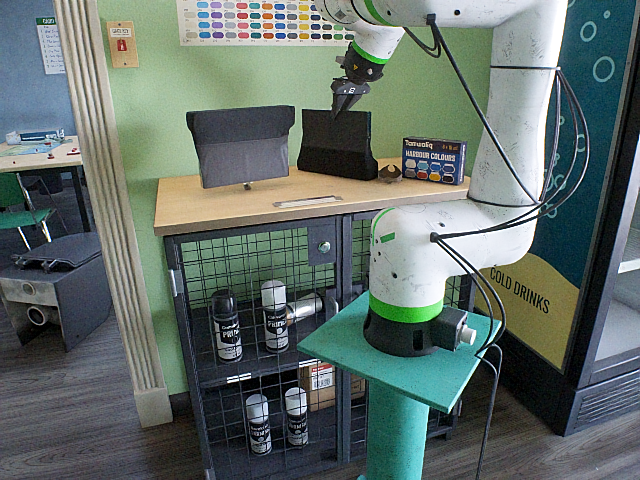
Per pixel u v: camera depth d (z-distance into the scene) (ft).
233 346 3.490
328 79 4.493
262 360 3.870
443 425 4.710
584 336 4.249
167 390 5.163
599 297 4.028
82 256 6.726
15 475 4.440
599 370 4.439
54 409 5.400
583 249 4.130
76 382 5.903
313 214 3.226
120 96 3.938
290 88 4.403
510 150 2.257
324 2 2.950
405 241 2.259
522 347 5.140
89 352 6.568
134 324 4.681
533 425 5.007
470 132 5.255
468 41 4.835
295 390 4.354
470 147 5.329
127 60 3.819
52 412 5.349
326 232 3.364
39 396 5.627
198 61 4.046
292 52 4.286
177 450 4.798
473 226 2.335
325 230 3.356
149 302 4.713
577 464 4.455
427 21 1.905
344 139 3.989
